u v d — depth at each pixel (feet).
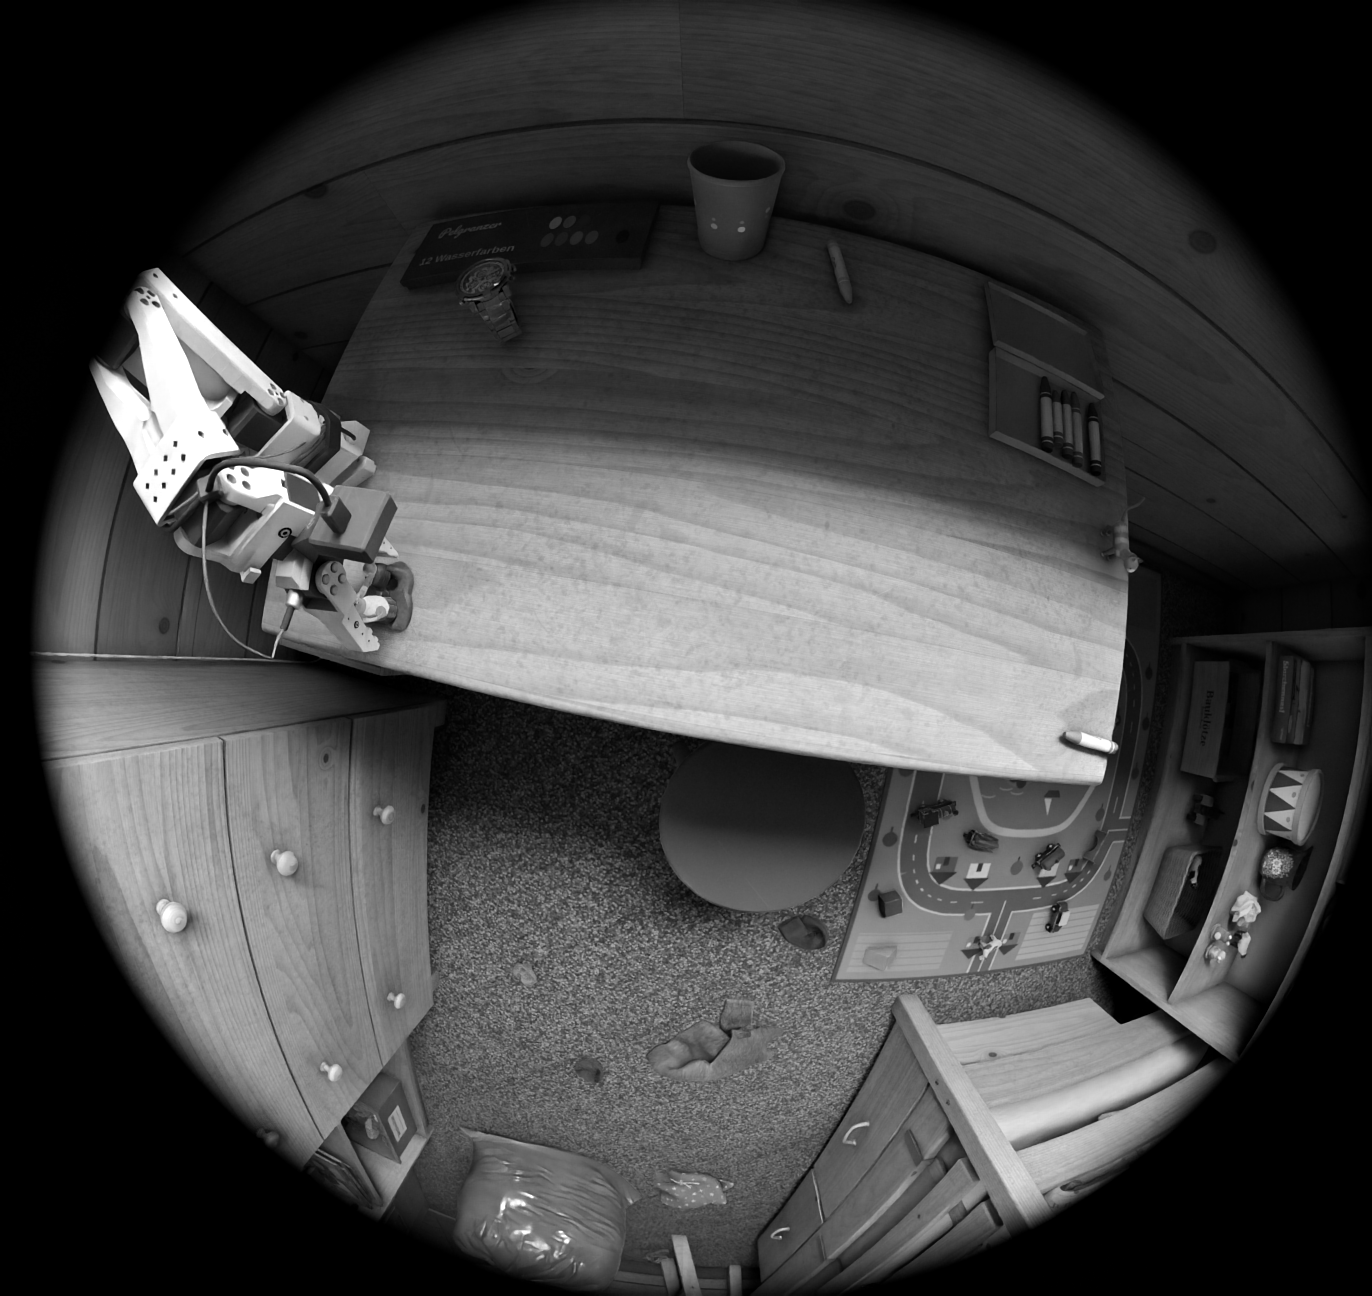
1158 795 2.676
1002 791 2.816
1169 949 2.444
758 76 0.603
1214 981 1.697
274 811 1.275
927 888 2.789
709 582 1.031
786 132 0.788
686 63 0.576
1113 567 1.039
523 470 1.039
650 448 1.042
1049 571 1.037
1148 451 1.680
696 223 1.072
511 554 1.031
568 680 1.022
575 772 2.831
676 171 0.985
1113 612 1.034
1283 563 1.857
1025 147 0.589
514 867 2.803
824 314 1.060
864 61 0.496
